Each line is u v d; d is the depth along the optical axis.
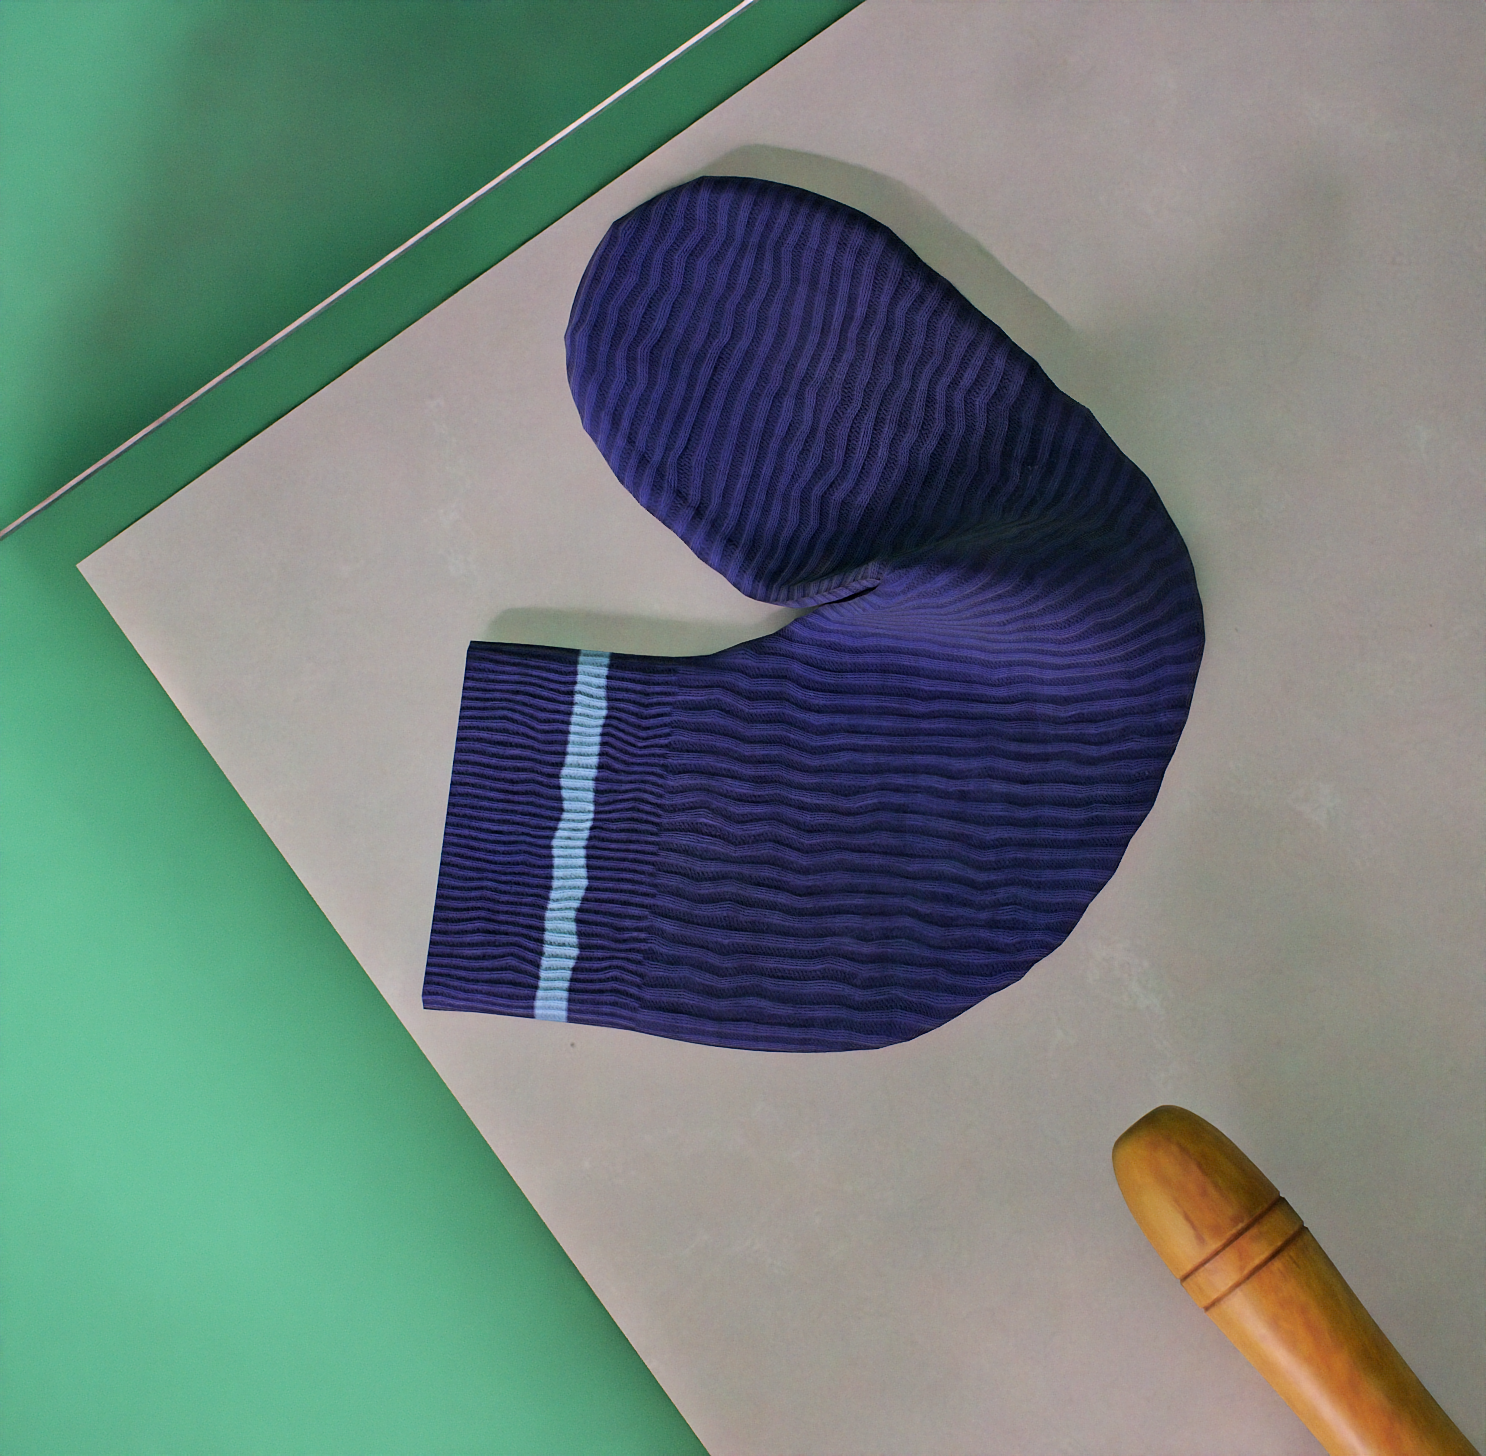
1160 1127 0.728
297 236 0.774
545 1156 0.765
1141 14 0.806
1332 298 0.790
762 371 0.792
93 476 0.806
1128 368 0.790
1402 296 0.788
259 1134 0.774
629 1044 0.769
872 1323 0.753
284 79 0.713
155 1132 0.776
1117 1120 0.757
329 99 0.732
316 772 0.786
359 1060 0.775
